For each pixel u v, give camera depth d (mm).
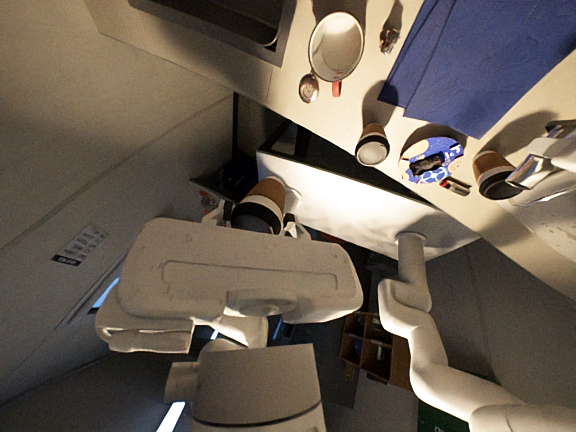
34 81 331
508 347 667
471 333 841
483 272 935
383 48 216
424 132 307
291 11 244
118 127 587
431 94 251
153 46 375
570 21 141
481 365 725
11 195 381
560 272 385
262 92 379
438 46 204
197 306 91
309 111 373
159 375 1342
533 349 596
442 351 338
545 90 188
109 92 498
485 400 221
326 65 288
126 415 815
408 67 240
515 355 634
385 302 485
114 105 534
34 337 586
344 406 1255
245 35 304
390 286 523
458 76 218
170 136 858
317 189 663
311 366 80
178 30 327
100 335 76
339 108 342
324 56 278
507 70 183
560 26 144
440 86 238
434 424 682
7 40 282
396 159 375
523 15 151
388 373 1173
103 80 463
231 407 58
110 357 1203
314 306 107
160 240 110
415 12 192
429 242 629
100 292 841
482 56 189
